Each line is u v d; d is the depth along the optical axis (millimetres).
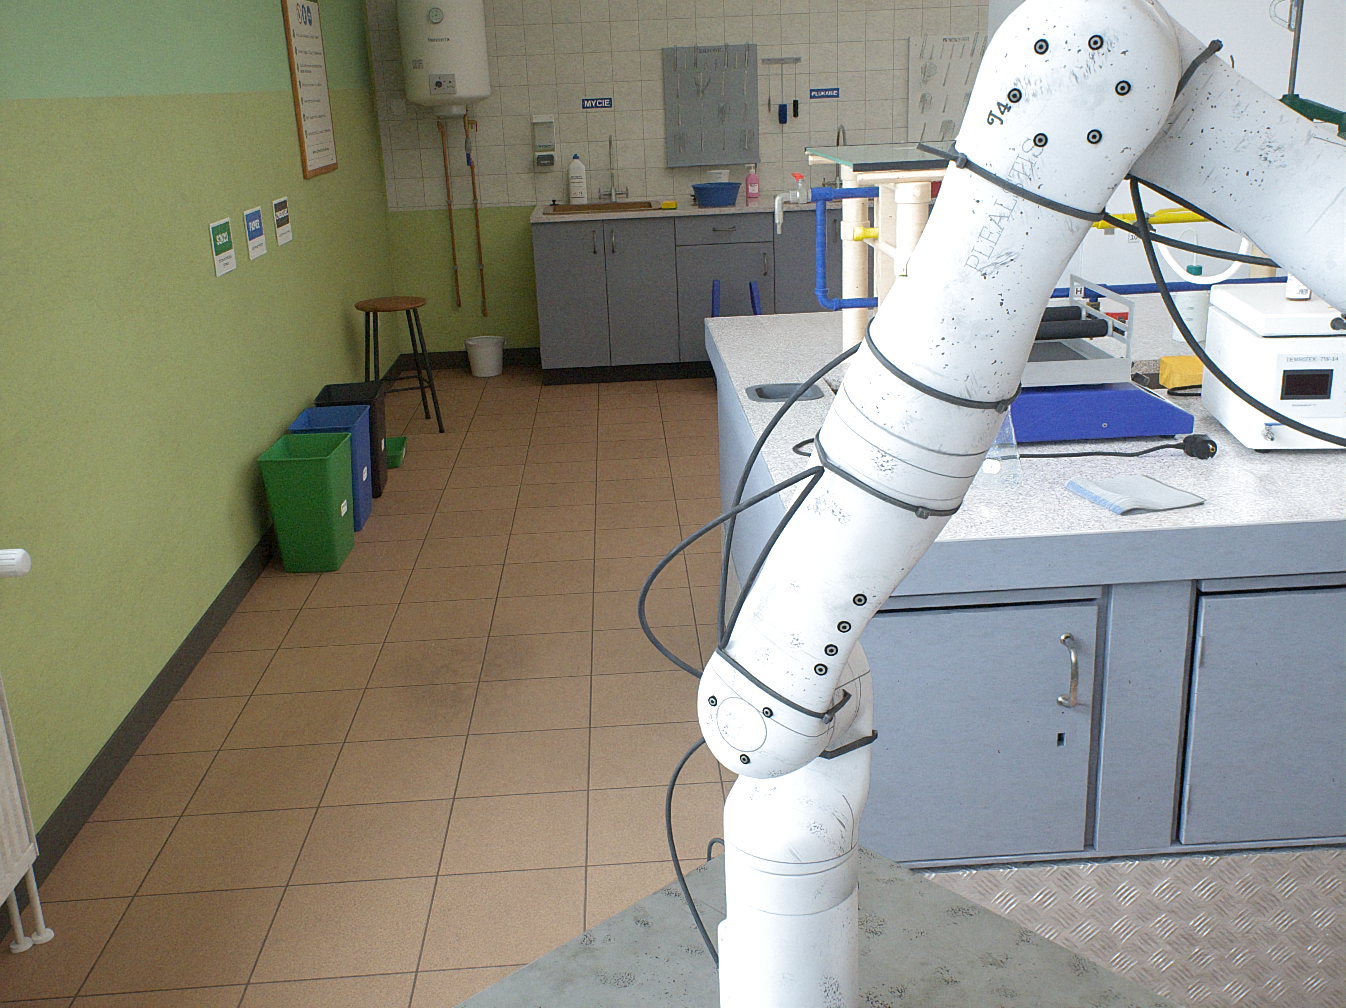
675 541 4532
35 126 2878
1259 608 1947
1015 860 2057
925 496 735
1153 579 1898
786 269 6762
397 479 5387
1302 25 3720
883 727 1976
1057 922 2096
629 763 3075
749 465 844
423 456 5707
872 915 1110
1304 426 677
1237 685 1984
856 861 904
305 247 5295
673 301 6782
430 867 2701
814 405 2640
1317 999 2164
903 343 703
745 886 891
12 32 2796
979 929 1087
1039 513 1953
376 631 3885
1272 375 2139
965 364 692
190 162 3913
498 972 2374
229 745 3243
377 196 6976
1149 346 3045
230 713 3411
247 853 2780
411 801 2953
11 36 2790
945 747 1991
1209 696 1987
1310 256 646
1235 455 2194
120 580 3206
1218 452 2215
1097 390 2264
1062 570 1886
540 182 7171
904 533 750
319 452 4542
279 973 2399
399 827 2851
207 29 4159
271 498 4285
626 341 6833
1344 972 2151
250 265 4487
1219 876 2084
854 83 7097
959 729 1983
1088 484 2019
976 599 1921
